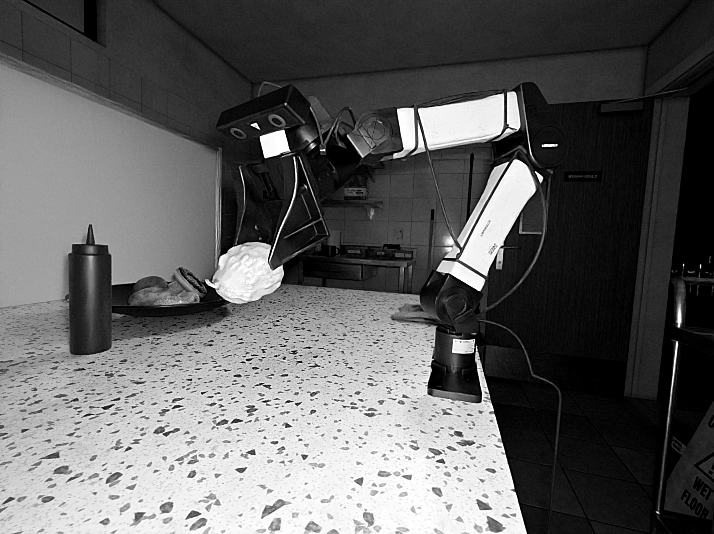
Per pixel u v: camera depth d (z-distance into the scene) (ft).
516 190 1.622
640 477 5.034
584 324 7.903
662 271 7.533
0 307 2.686
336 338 2.252
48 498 0.810
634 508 4.410
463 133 1.567
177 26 7.684
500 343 8.482
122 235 3.647
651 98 7.286
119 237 3.615
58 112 2.992
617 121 7.492
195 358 1.772
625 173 7.501
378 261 7.764
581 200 7.783
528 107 1.533
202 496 0.837
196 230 4.702
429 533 0.759
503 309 8.417
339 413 1.271
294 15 7.256
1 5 4.748
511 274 8.317
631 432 6.289
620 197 7.553
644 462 5.402
